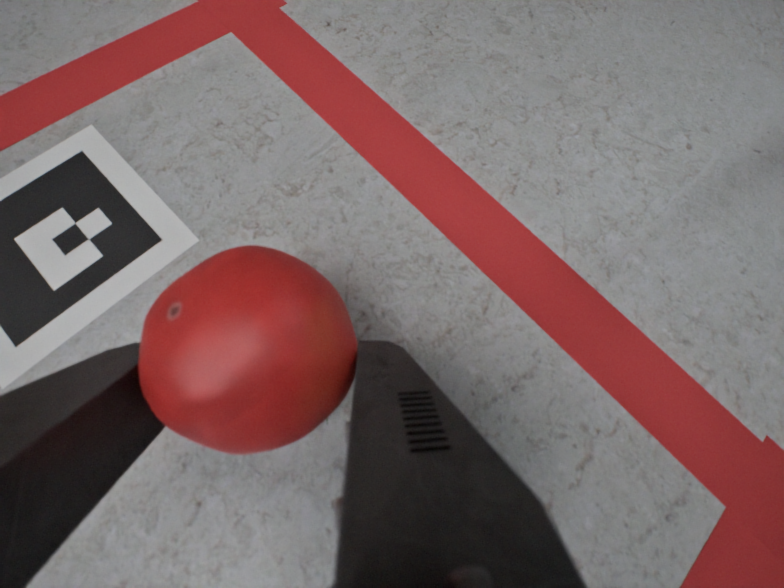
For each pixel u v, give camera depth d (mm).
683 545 119
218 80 170
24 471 54
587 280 149
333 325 81
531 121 175
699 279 153
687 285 151
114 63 169
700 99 189
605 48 197
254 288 71
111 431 72
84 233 139
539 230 155
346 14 191
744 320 148
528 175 164
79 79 164
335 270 142
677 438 130
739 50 206
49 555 58
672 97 188
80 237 139
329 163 159
